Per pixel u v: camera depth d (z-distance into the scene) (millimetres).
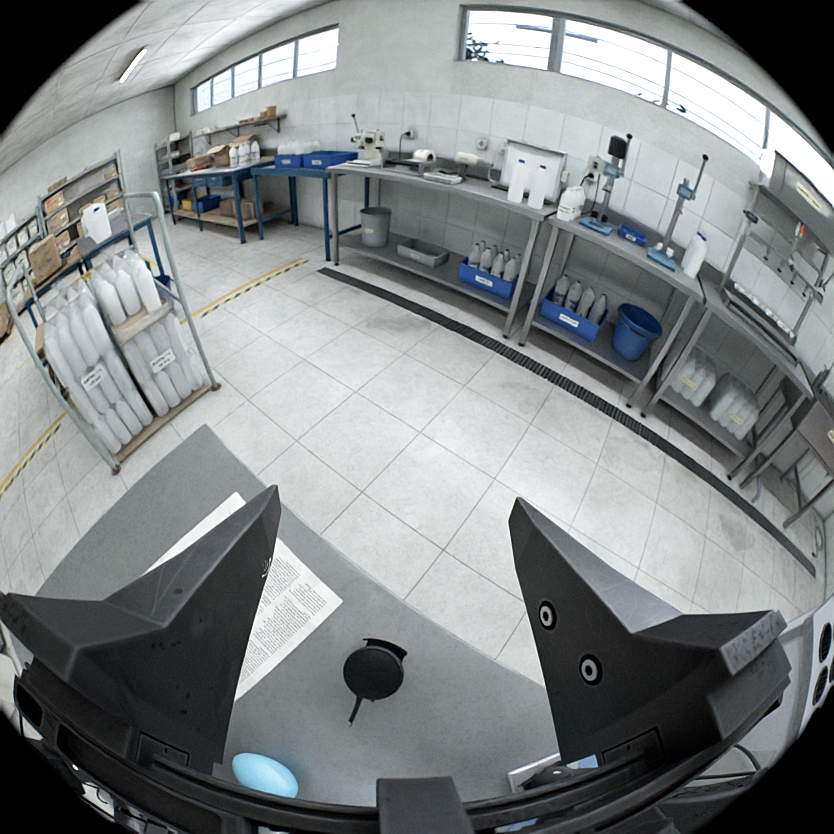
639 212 1524
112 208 3206
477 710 284
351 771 225
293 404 1677
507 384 1872
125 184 3357
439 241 2609
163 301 1362
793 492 1453
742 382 1607
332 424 1615
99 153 2458
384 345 2008
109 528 365
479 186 1739
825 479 1172
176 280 1188
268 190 3323
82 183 2561
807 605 822
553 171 1558
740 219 1045
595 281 2033
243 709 257
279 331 2052
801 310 983
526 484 1474
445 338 2092
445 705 288
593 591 59
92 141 2149
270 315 2165
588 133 1369
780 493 1453
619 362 1793
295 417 1626
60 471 1238
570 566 68
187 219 3936
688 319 1710
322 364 1874
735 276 1292
